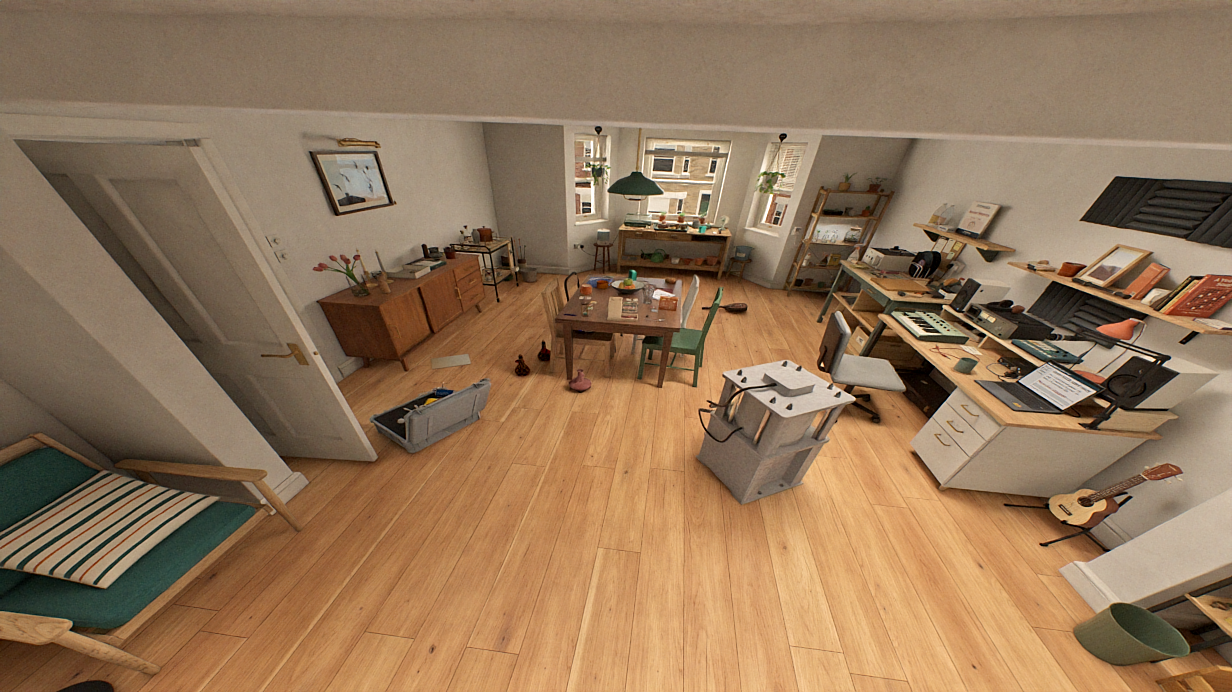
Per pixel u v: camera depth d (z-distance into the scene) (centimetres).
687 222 581.3
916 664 151.9
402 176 350.2
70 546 135.8
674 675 145.8
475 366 339.6
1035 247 267.6
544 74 69.2
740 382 195.3
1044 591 179.7
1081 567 180.0
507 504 211.7
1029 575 186.4
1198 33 57.0
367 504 208.4
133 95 79.3
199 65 74.4
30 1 65.5
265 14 67.4
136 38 72.8
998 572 187.2
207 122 202.8
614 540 194.8
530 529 198.6
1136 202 210.5
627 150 539.5
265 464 194.4
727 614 165.7
